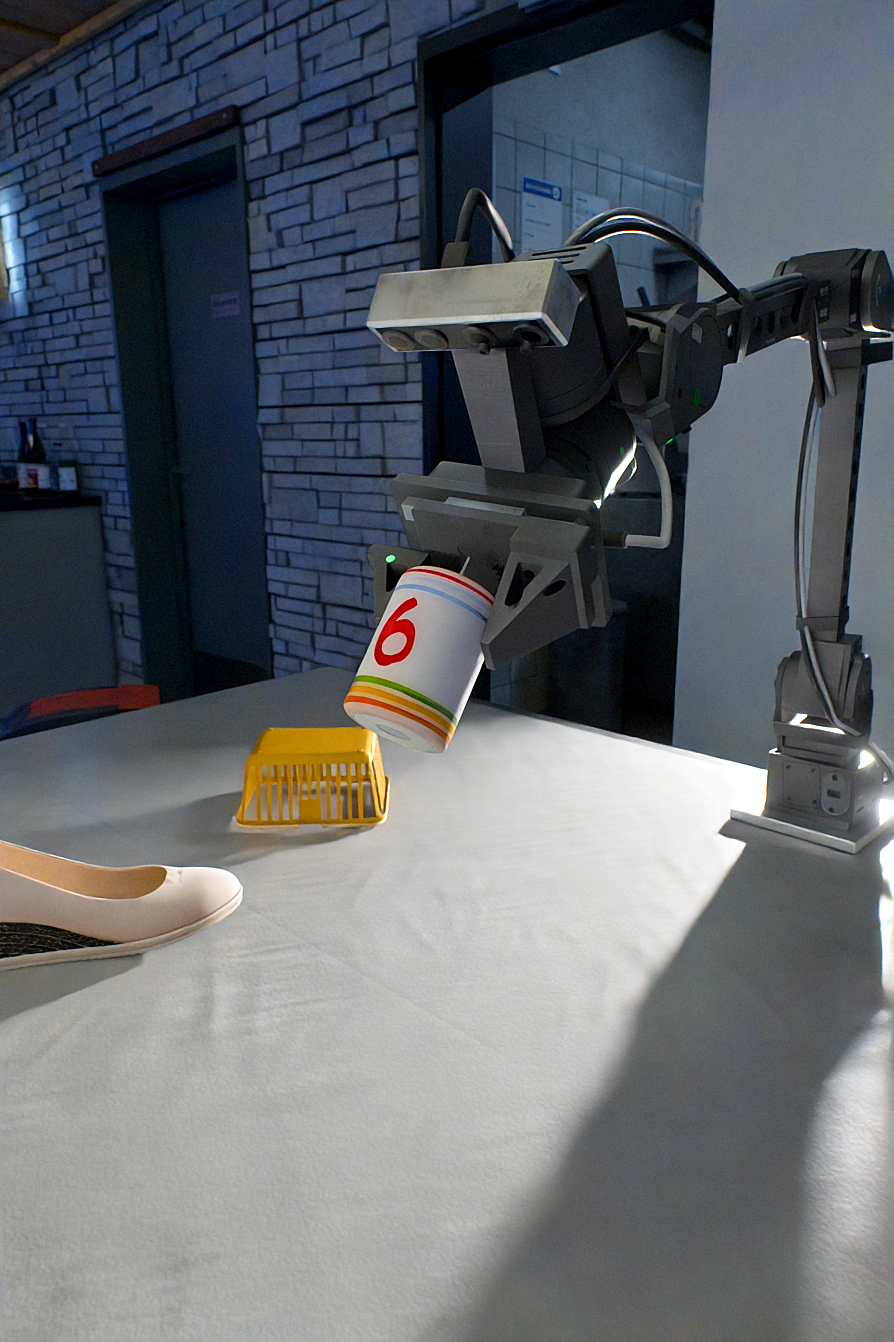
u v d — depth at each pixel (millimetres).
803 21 1641
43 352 4077
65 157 3632
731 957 794
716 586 1964
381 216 2557
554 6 2076
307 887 921
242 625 3755
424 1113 616
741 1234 523
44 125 3709
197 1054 676
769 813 1056
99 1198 551
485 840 1023
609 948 809
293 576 3120
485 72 2431
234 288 3389
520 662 3504
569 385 444
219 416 3599
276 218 2874
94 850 1008
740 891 907
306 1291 491
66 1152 586
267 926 849
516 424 426
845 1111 616
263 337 3012
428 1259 508
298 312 2861
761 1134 596
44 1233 528
